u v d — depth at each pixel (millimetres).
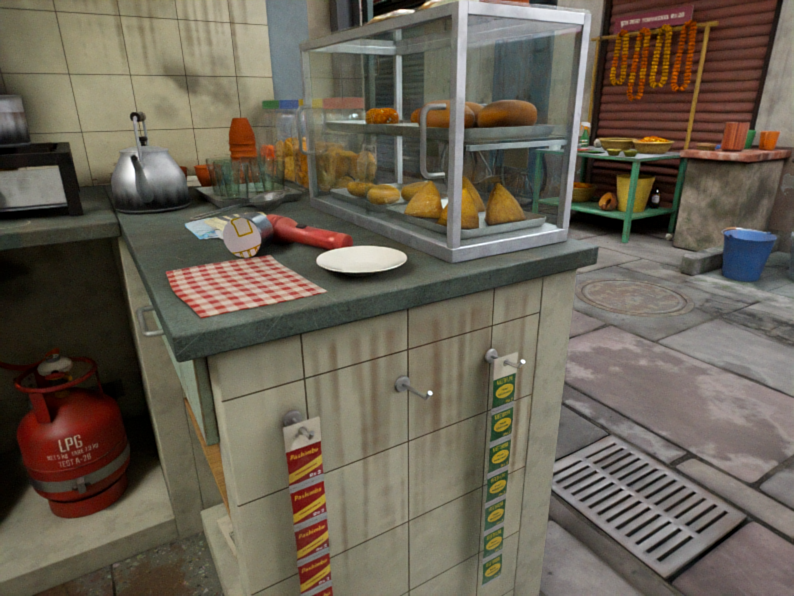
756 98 3788
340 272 702
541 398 893
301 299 606
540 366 865
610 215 4194
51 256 1500
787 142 3646
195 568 1266
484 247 754
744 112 3907
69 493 1281
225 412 590
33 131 1390
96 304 1599
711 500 1462
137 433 1674
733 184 3539
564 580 1223
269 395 613
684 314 2739
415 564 850
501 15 652
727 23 3876
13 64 1329
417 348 712
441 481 822
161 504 1374
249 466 628
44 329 1546
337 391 663
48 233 980
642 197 4206
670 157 4071
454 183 692
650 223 4709
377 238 878
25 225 1007
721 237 3674
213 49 1554
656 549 1305
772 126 3706
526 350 834
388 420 724
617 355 2306
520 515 971
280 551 693
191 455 1291
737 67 3876
